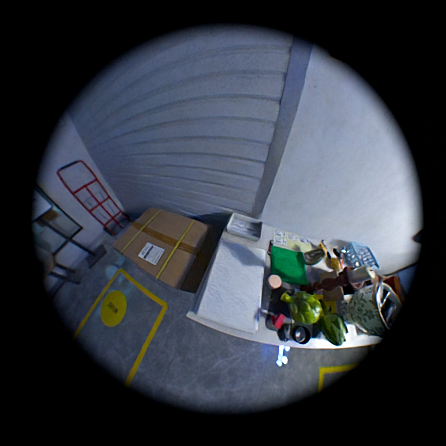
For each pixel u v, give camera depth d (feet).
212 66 0.564
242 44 0.367
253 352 1.735
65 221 2.177
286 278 1.223
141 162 1.852
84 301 1.734
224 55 0.469
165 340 1.776
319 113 0.626
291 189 1.359
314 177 1.108
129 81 0.672
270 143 1.034
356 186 0.900
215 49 0.431
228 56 0.472
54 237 1.753
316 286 0.927
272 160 1.164
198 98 0.851
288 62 0.399
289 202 1.519
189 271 1.492
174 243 1.805
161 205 2.868
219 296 1.054
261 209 1.795
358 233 1.309
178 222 2.176
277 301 1.039
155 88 0.776
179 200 2.391
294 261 1.404
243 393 0.973
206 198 2.052
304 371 1.179
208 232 2.055
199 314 0.895
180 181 1.934
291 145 0.971
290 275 1.251
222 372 1.365
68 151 1.540
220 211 2.196
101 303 1.935
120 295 2.323
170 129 1.208
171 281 1.330
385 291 0.480
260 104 0.764
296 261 1.403
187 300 2.677
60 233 1.605
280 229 1.916
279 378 1.170
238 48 0.404
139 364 1.155
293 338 0.704
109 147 1.743
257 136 1.023
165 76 0.662
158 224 2.095
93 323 1.427
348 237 1.468
